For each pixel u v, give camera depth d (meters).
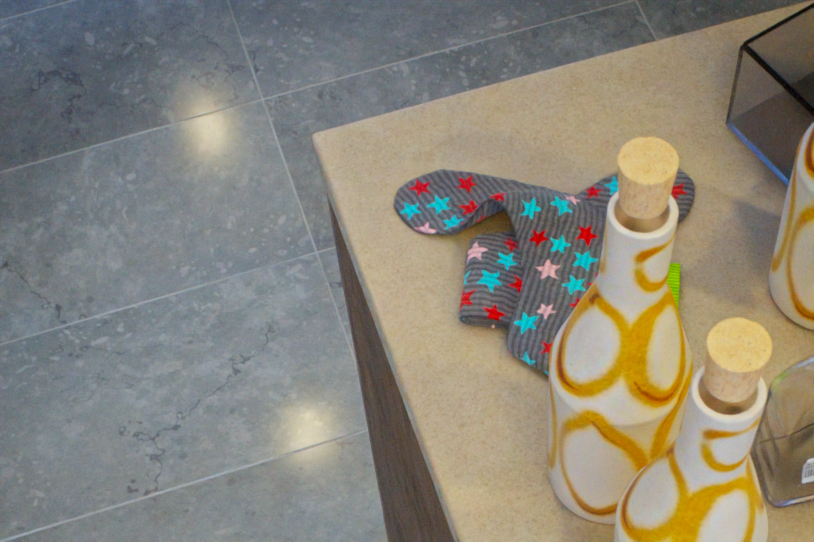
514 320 0.926
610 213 0.666
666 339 0.733
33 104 2.222
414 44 2.257
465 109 1.016
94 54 2.263
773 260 0.927
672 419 0.786
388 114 1.016
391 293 0.952
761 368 0.592
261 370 2.009
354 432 1.965
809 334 0.932
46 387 2.005
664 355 0.740
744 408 0.652
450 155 0.999
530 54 2.243
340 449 1.954
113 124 2.201
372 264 0.962
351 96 2.214
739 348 0.593
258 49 2.259
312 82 2.228
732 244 0.963
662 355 0.739
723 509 0.683
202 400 1.991
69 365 2.019
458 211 0.972
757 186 0.983
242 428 1.971
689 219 0.973
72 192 2.148
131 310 2.056
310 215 2.120
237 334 2.035
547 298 0.933
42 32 2.285
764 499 0.883
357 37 2.265
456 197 0.979
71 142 2.188
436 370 0.926
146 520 1.915
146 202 2.136
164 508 1.922
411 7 2.290
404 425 0.987
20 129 2.202
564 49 2.246
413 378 0.924
